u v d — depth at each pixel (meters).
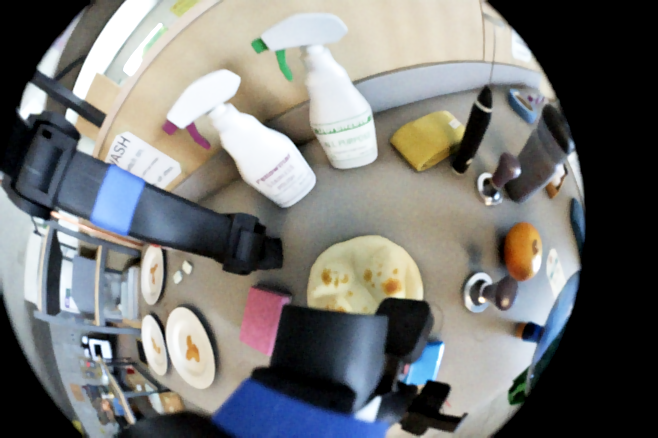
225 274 0.377
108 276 2.264
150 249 0.577
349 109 0.197
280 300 0.267
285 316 0.082
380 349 0.065
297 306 0.079
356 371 0.056
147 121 0.253
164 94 0.220
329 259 0.274
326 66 0.147
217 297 0.369
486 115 0.094
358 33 0.174
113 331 0.471
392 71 0.231
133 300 0.696
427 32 0.132
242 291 0.344
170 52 0.155
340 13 0.141
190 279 0.431
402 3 0.092
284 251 0.328
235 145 0.210
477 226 0.180
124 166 0.322
